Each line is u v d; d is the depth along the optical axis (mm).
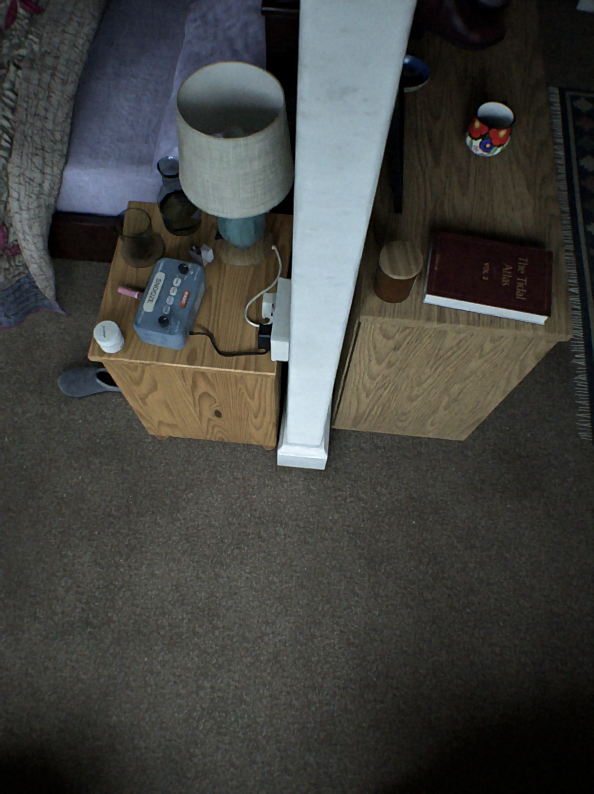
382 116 588
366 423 1658
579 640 1604
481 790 1461
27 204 1499
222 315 1267
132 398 1462
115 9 1745
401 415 1574
